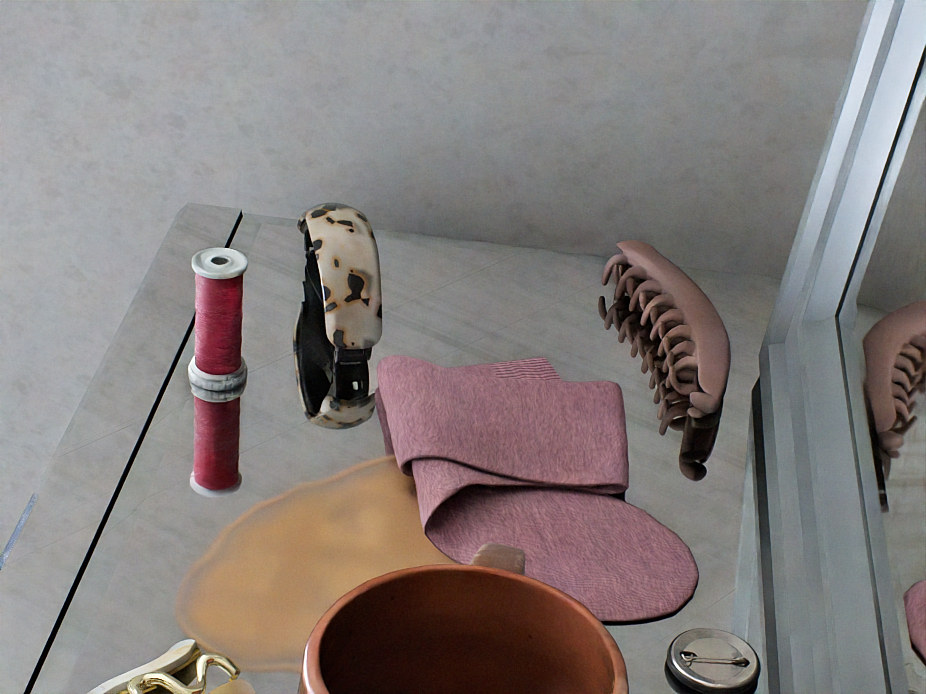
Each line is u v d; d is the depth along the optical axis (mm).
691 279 818
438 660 566
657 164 882
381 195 906
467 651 564
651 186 889
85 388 984
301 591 641
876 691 531
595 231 904
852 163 688
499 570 547
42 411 995
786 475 682
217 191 914
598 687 534
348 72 874
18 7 874
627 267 839
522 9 849
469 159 891
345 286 755
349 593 533
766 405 741
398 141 890
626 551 673
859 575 578
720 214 893
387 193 905
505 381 756
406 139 889
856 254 694
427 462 692
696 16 842
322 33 865
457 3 851
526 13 850
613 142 879
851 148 705
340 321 754
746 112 864
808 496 654
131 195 921
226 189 913
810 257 737
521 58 862
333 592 642
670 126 872
